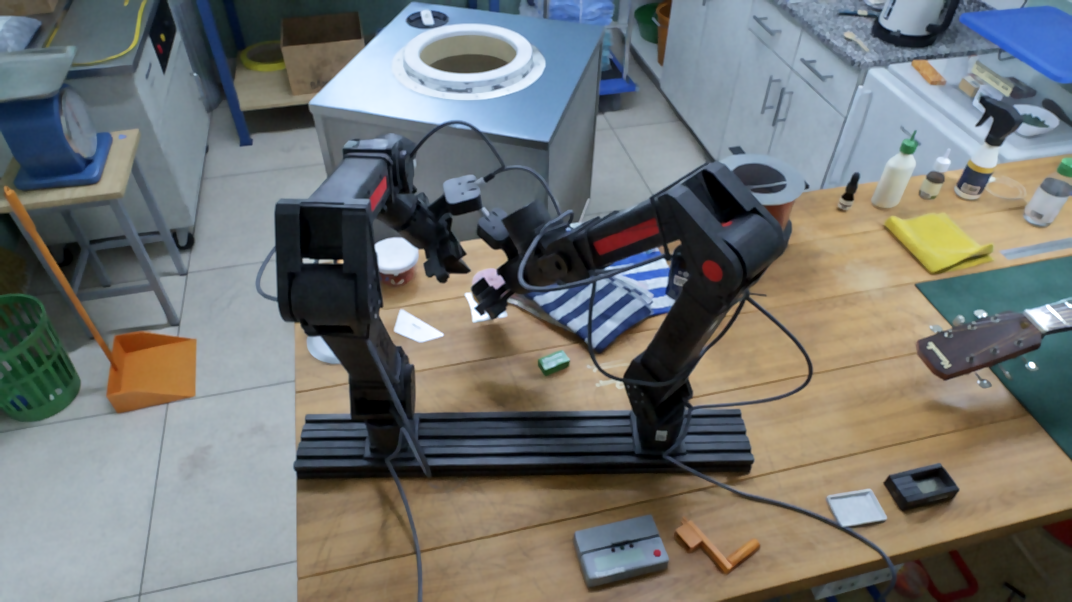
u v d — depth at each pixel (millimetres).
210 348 2288
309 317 666
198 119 2836
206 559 1785
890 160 1377
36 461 1979
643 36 3694
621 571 864
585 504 956
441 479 980
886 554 910
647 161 3091
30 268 2513
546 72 2007
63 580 1739
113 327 2347
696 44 2931
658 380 896
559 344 1162
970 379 1120
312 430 1000
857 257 1328
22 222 1734
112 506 1884
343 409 1063
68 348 2279
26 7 2294
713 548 898
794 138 2350
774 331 1189
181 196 2435
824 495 970
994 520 946
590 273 879
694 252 706
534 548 911
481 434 998
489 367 1125
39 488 1919
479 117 1827
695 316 777
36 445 2016
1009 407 1082
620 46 3894
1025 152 1634
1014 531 966
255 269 2560
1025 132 1657
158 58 2414
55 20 2289
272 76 3226
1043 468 1005
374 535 920
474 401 1077
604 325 1165
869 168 1997
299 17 3163
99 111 2170
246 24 3389
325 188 707
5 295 2021
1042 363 1141
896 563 934
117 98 2157
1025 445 1032
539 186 1855
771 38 2385
